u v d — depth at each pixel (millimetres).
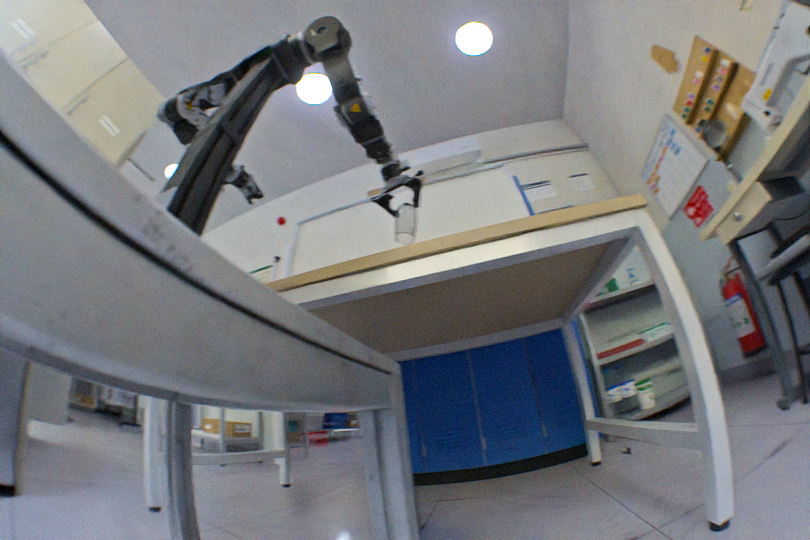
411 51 1888
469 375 1303
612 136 1780
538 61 1958
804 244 234
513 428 1123
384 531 201
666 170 1262
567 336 1099
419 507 829
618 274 1686
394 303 763
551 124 2541
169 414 319
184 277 77
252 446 1837
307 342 154
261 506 757
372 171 2894
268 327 116
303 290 611
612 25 1108
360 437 4398
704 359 302
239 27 1375
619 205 476
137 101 863
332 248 1783
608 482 606
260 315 112
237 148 348
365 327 924
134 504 403
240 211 3288
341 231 1835
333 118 2400
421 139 2767
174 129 414
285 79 572
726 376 894
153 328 58
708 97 685
